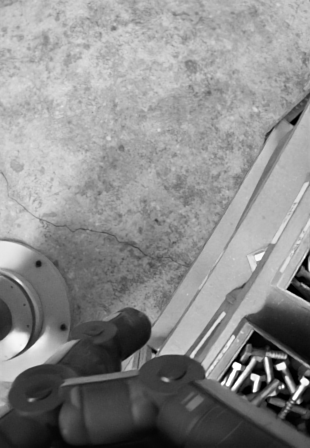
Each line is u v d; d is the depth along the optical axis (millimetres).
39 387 83
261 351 455
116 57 1361
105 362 120
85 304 1298
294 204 519
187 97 1350
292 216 499
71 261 1308
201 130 1342
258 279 493
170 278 1305
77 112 1346
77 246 1312
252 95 1352
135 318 144
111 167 1331
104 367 119
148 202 1323
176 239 1315
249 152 1337
